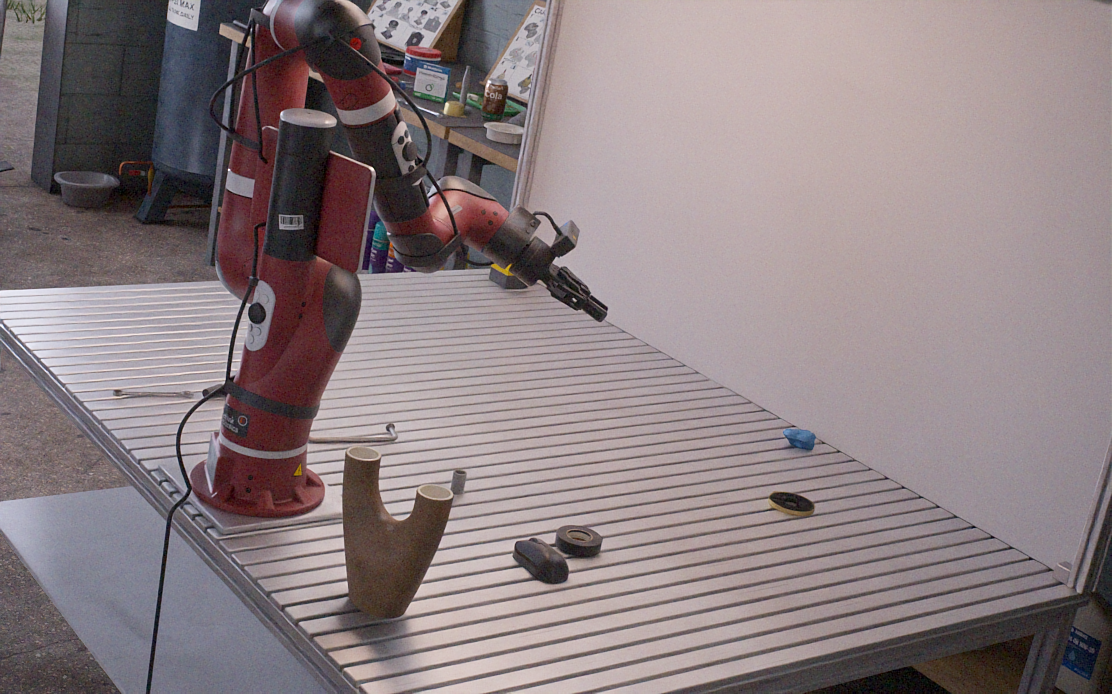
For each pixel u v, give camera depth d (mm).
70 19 6292
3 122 7454
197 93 6091
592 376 3337
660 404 3242
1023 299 2800
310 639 2201
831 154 3141
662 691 2194
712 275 3418
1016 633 2640
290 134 2381
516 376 3269
